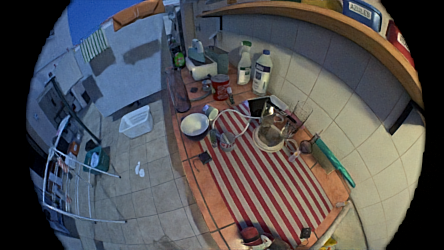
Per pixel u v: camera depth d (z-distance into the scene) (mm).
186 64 822
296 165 351
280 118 495
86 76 698
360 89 172
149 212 858
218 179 334
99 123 1681
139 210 846
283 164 358
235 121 479
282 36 367
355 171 232
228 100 569
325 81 295
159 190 1035
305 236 186
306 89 393
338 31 129
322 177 312
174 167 1221
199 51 611
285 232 216
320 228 194
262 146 391
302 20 234
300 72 385
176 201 981
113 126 1614
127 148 1339
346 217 212
